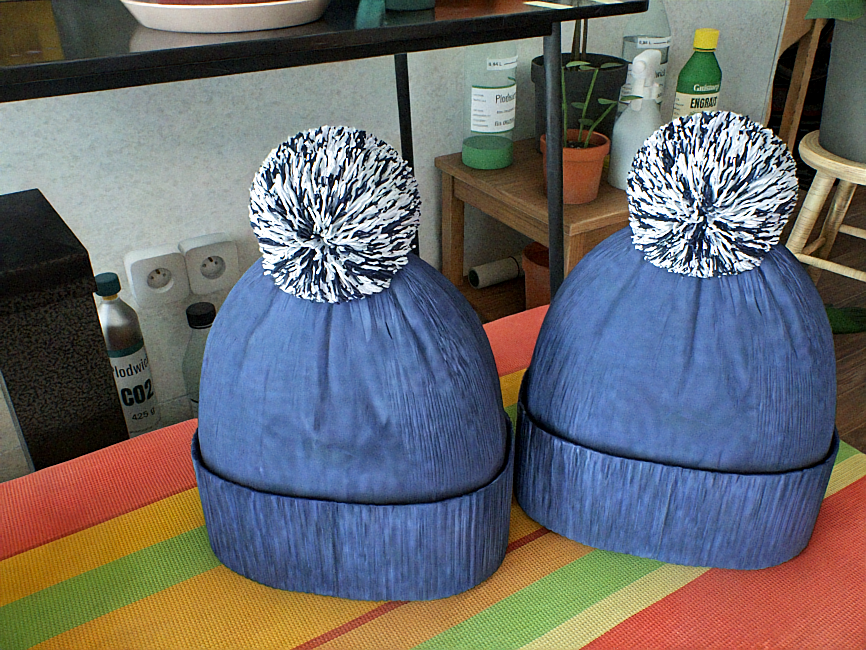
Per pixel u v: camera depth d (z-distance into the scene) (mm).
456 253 1391
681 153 375
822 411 416
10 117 980
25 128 994
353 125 1239
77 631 421
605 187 1185
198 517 495
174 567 459
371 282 373
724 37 1605
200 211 1166
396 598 434
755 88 1727
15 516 502
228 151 1149
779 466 421
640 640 418
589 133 1086
